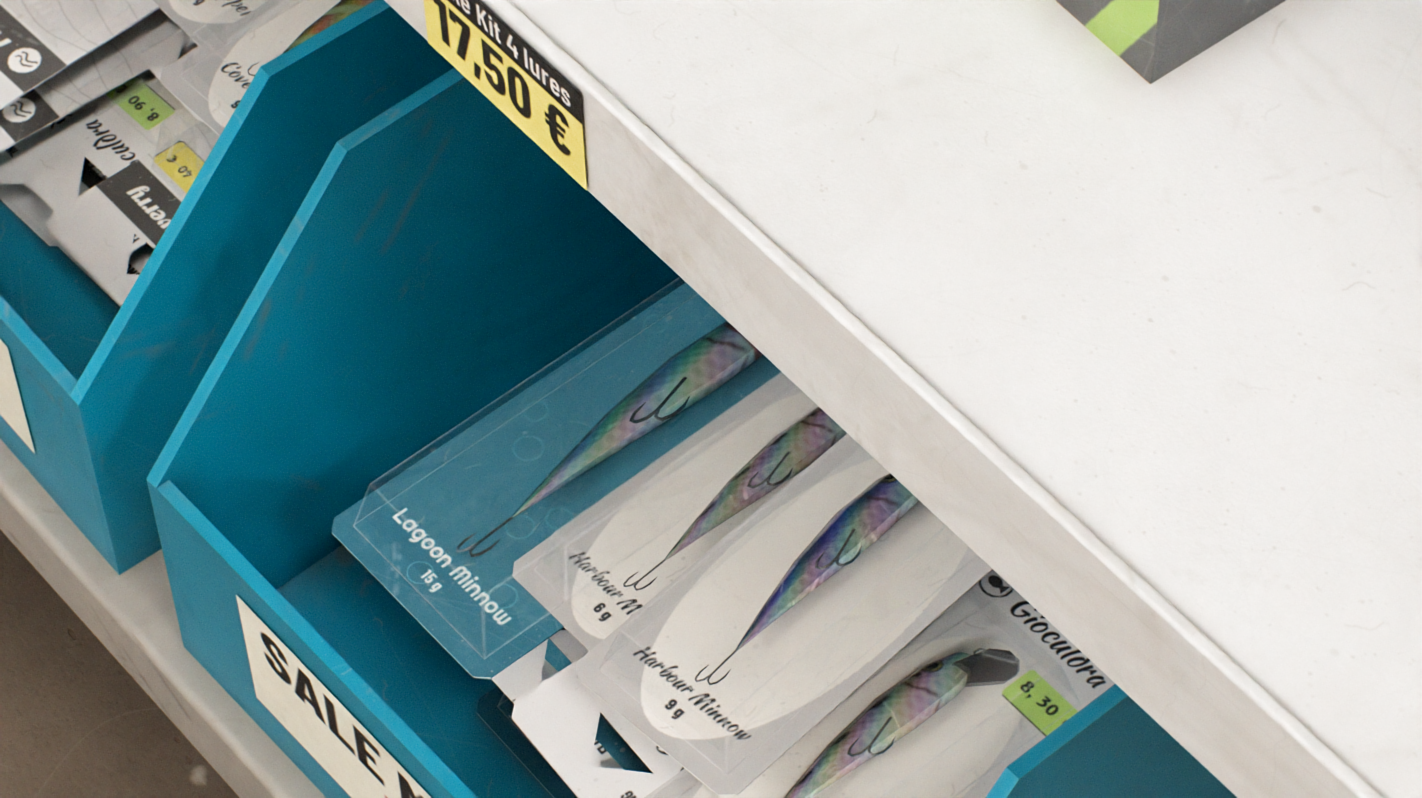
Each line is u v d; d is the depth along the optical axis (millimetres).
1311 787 665
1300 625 675
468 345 1045
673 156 737
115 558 1059
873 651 943
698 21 759
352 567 1060
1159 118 742
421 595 980
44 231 1129
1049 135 741
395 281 1003
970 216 729
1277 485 692
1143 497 691
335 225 970
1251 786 682
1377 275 719
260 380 990
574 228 1044
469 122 981
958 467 707
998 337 713
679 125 744
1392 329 712
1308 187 732
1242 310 715
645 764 973
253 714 1034
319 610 1052
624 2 762
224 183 985
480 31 771
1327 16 757
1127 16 741
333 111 995
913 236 727
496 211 1014
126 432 1026
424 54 1004
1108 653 699
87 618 1083
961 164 737
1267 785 677
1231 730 677
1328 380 706
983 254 724
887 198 732
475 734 1028
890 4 761
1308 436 698
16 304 1116
